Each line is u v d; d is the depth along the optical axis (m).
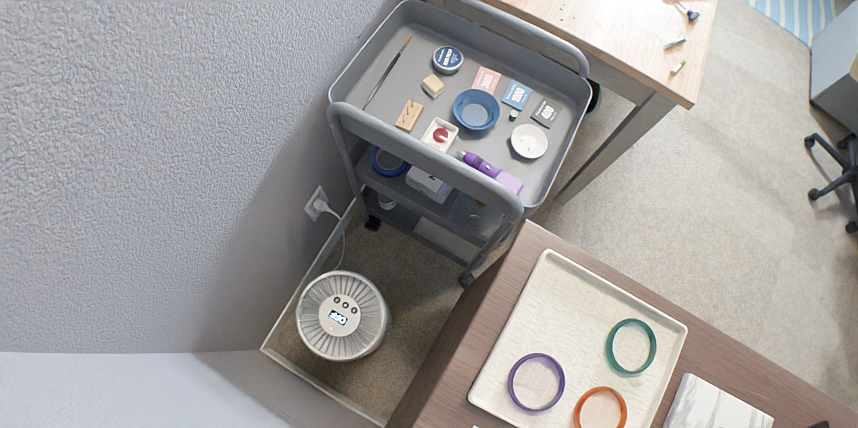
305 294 0.973
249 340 1.080
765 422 0.462
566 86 0.792
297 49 0.628
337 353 0.954
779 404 0.485
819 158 1.546
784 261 1.391
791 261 1.391
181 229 0.579
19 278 0.332
